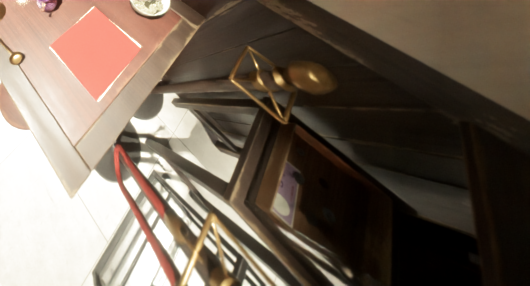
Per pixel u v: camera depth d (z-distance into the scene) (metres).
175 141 0.975
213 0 0.528
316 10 0.362
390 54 0.321
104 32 0.519
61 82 0.446
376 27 0.314
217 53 0.640
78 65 0.465
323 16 0.360
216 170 0.915
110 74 0.455
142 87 0.445
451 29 0.260
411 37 0.292
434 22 0.267
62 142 0.380
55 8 0.565
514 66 0.241
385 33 0.310
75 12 0.559
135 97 0.432
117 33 0.518
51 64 0.469
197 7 0.587
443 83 0.294
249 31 0.499
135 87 0.444
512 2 0.218
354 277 0.360
